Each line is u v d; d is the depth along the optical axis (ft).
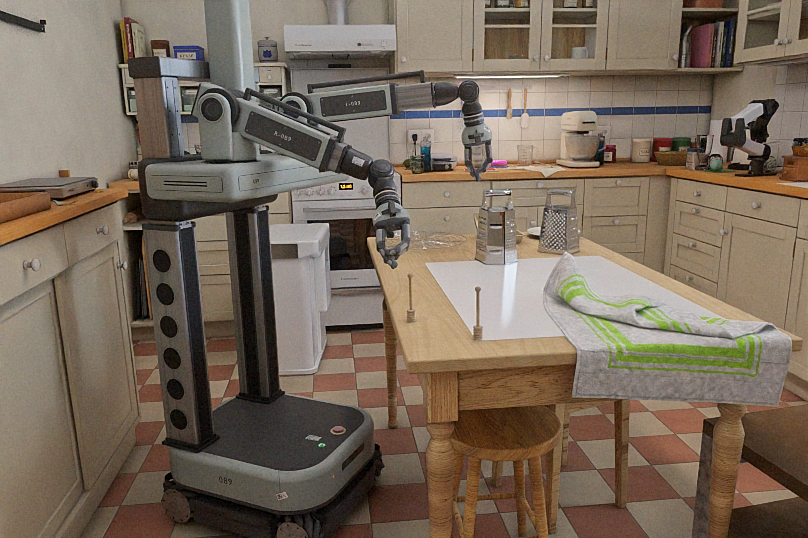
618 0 12.071
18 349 5.211
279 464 5.868
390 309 5.005
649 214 12.261
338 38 11.205
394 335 7.998
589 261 6.478
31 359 5.425
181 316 5.836
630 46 12.317
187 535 6.246
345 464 6.120
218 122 5.048
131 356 7.763
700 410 8.677
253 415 6.855
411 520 6.416
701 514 5.441
